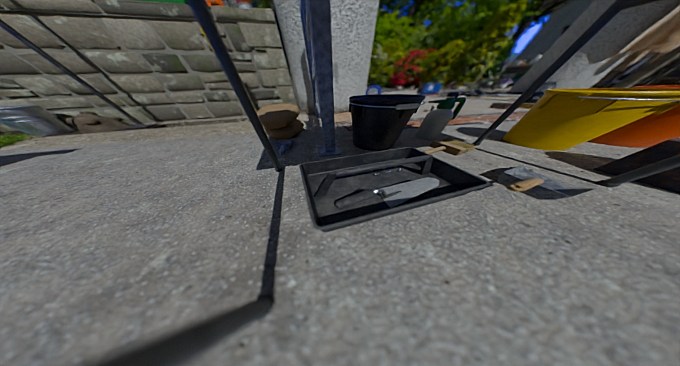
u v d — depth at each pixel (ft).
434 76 19.909
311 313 0.603
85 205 1.235
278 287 0.685
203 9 0.630
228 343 0.539
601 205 1.059
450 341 0.526
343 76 4.088
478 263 0.748
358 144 2.101
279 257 0.806
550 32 20.701
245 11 3.181
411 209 1.082
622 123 1.462
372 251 0.819
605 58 6.238
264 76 4.224
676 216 0.958
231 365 0.496
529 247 0.811
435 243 0.848
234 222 1.028
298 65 4.061
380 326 0.564
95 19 2.847
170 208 1.171
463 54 17.292
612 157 1.678
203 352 0.291
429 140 2.359
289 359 0.503
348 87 4.361
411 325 0.564
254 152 2.146
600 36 5.982
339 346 0.524
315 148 2.209
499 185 1.296
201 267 0.773
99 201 1.276
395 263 0.761
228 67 0.803
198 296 0.665
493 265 0.738
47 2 2.569
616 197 1.124
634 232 0.869
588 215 0.986
